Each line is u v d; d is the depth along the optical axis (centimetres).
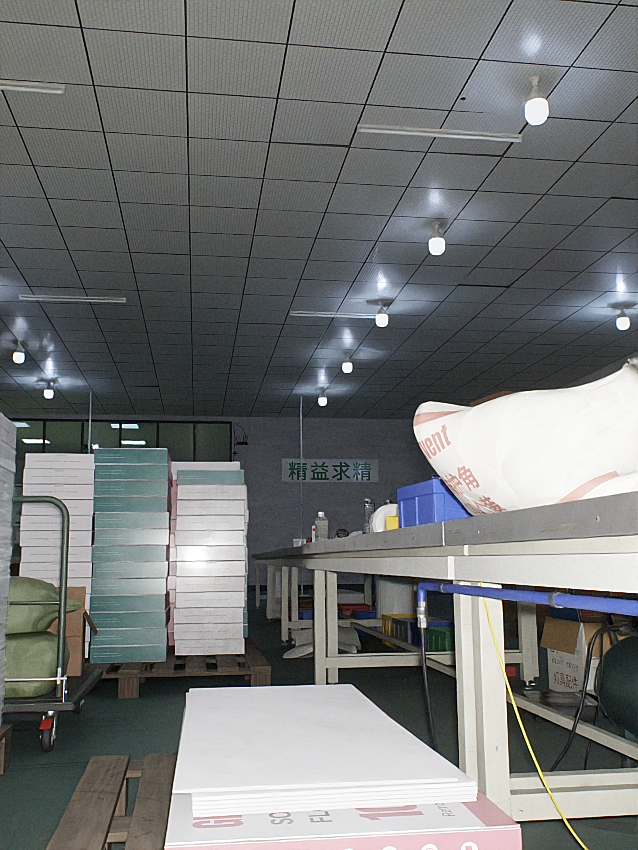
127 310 1028.1
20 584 302.2
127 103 563.1
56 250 827.9
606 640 375.5
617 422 130.7
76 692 303.8
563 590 631.7
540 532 128.9
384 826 122.9
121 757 218.9
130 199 712.7
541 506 128.7
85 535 456.2
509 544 155.0
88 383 1447.6
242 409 1709.9
